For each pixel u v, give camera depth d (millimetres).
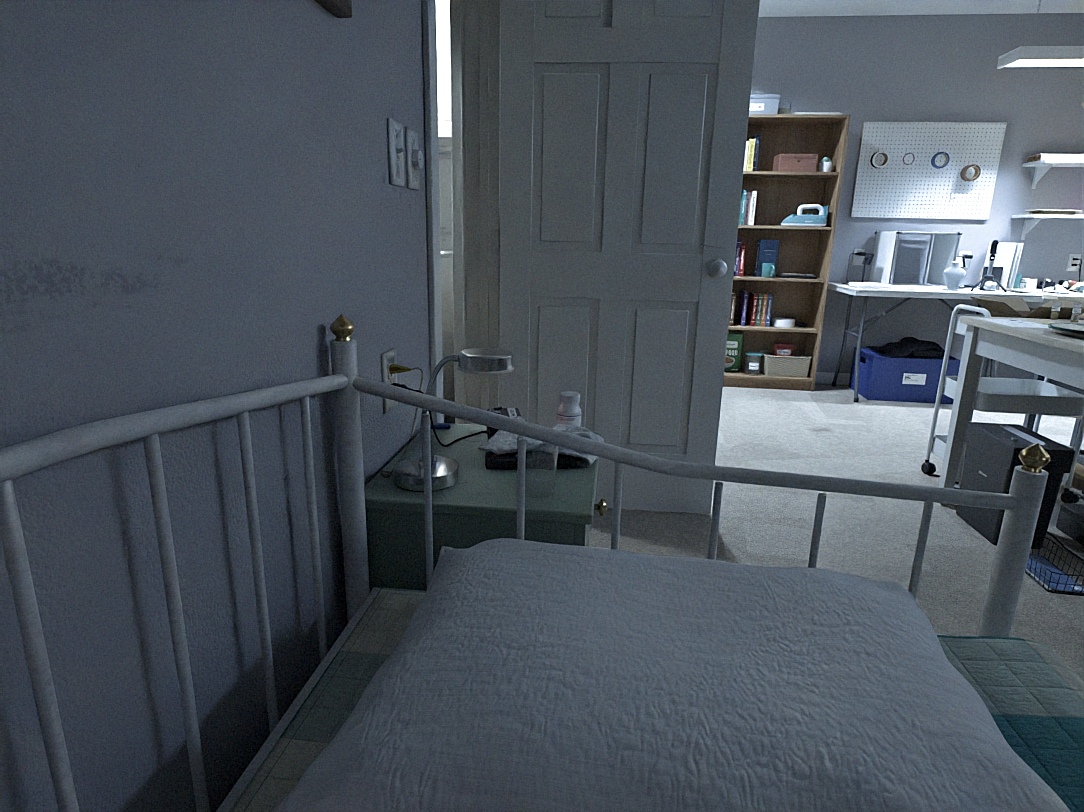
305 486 918
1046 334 2003
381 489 1096
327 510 994
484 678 586
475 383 2430
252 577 792
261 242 773
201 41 647
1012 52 3552
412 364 1376
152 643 621
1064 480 2611
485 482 1138
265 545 818
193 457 668
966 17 4071
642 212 2184
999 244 4229
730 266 2202
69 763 489
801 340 4663
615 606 717
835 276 4552
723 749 512
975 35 4090
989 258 4324
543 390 2370
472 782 503
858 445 3329
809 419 3790
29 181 467
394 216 1221
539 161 2173
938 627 1771
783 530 2338
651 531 2306
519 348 2335
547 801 489
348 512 1002
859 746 516
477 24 2116
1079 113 4130
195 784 652
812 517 2453
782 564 2094
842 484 909
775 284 4586
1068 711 739
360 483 1001
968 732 544
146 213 584
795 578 784
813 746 514
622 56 2065
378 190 1135
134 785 606
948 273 3977
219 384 705
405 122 1255
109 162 539
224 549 730
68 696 525
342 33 962
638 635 667
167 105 604
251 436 773
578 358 2329
